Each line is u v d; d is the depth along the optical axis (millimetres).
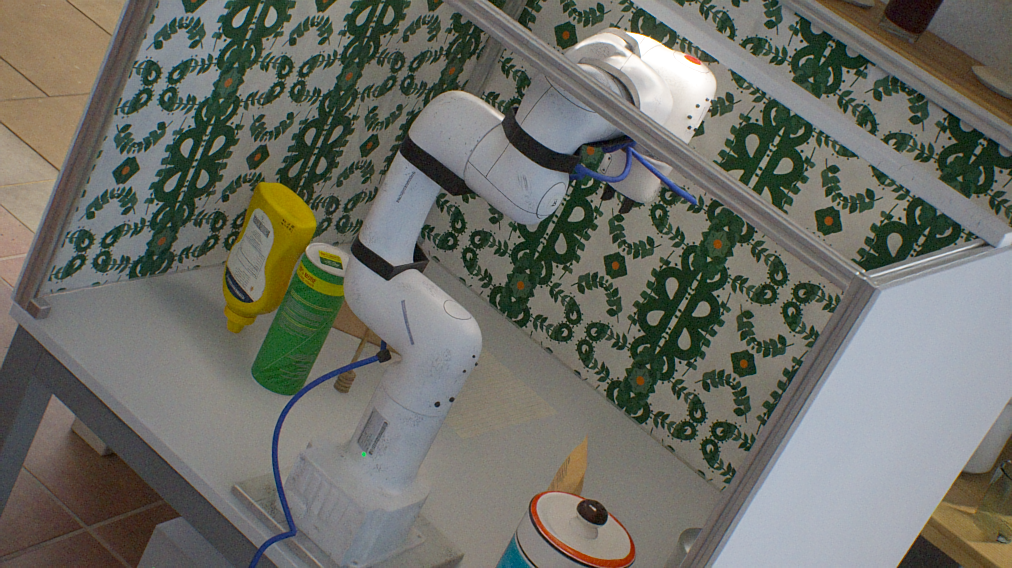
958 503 2599
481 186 1850
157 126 2150
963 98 2242
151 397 2098
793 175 2383
